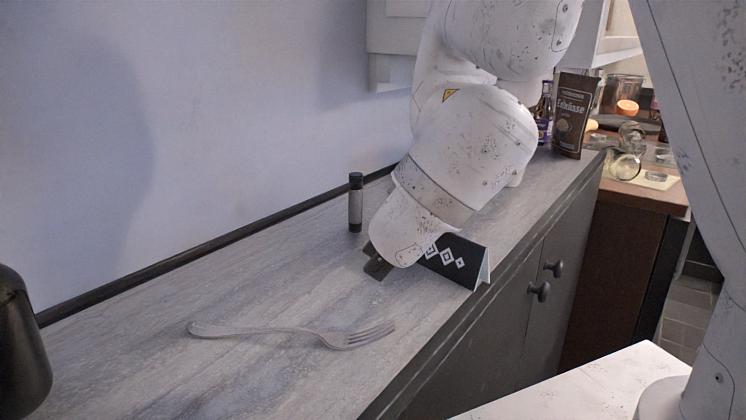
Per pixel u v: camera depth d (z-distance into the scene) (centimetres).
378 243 38.1
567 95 109.2
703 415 26.1
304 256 60.6
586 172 100.0
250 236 65.8
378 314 49.0
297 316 48.3
